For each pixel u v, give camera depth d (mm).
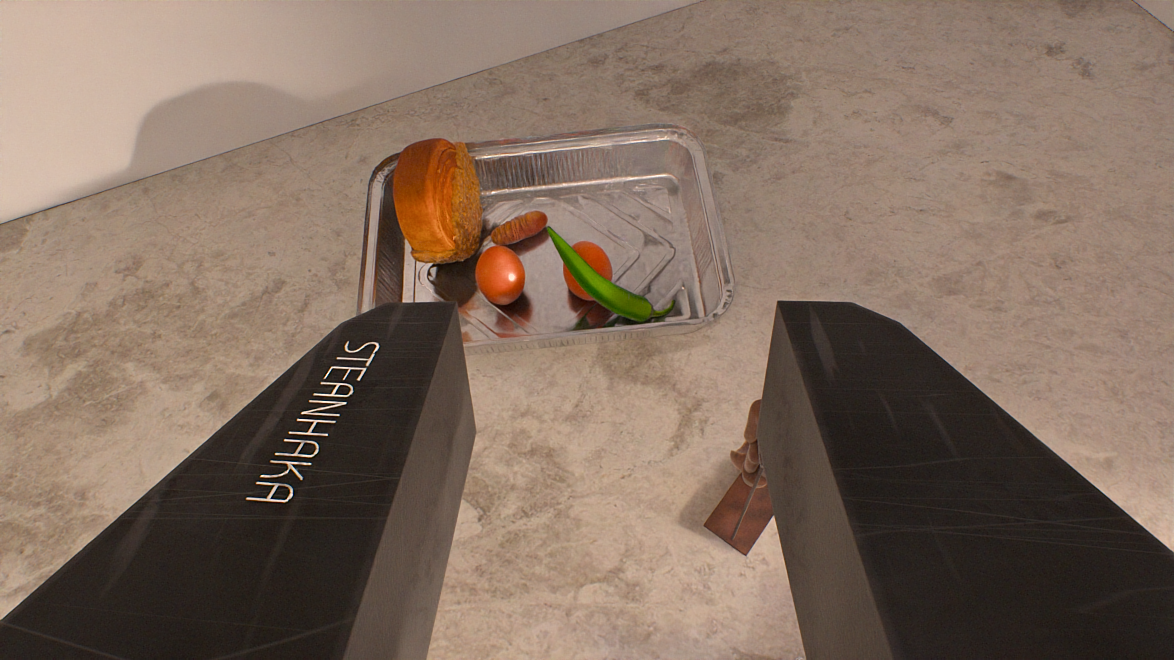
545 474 587
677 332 633
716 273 623
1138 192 685
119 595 65
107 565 68
